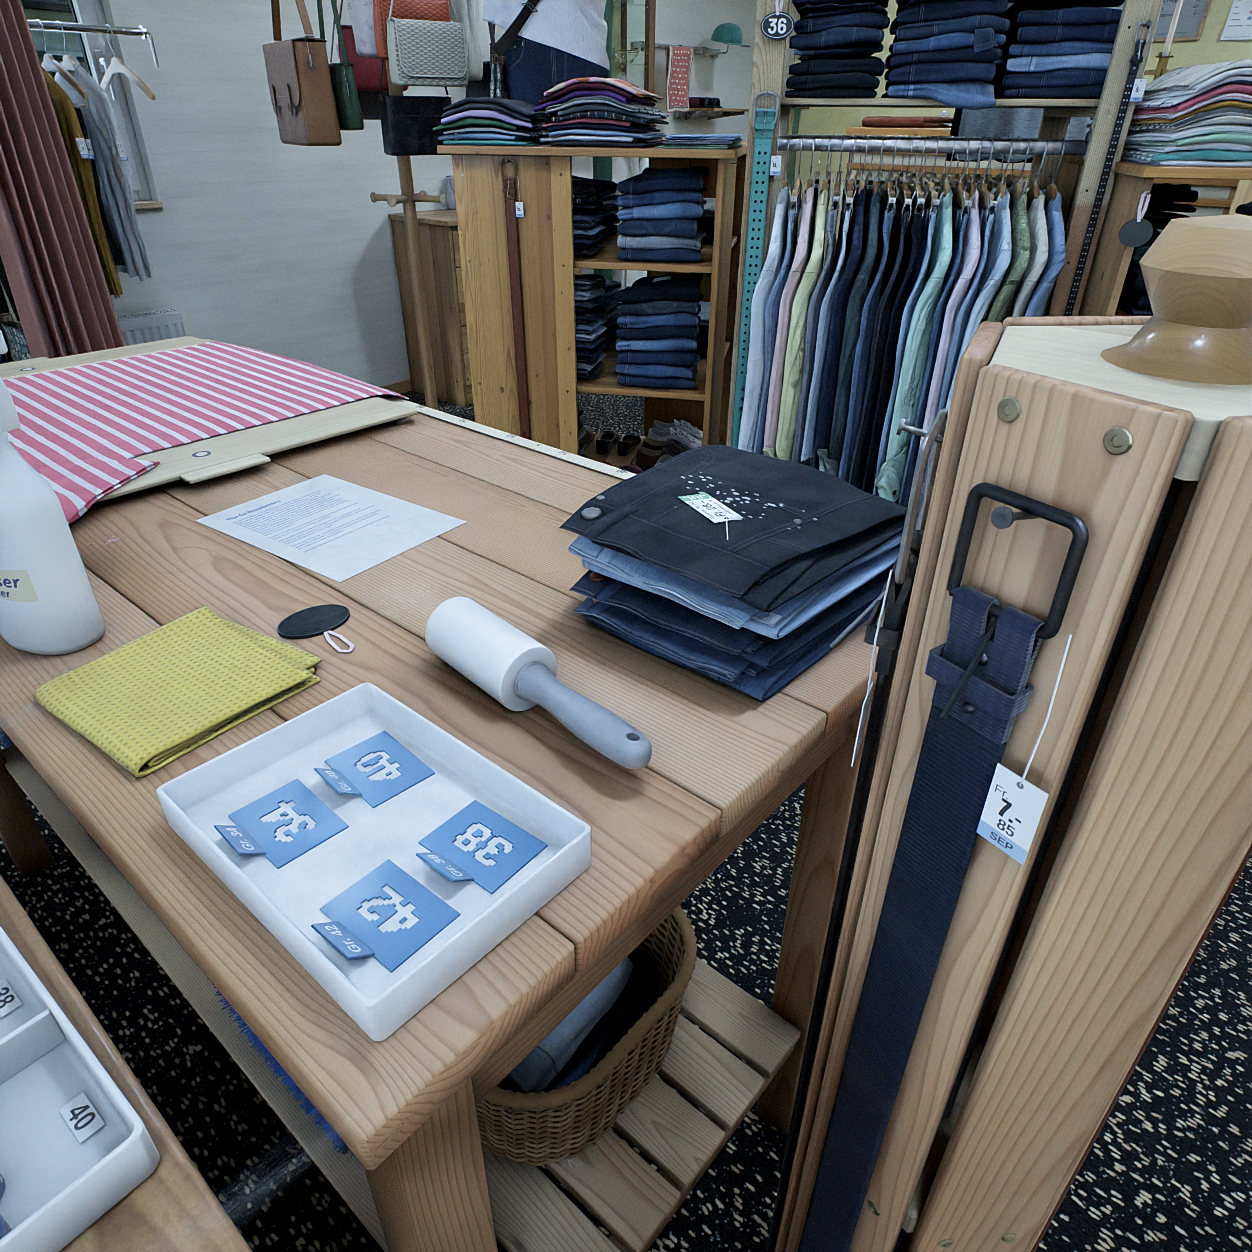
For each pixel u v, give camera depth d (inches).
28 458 39.35
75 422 43.95
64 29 106.70
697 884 26.97
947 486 13.48
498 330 103.16
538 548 33.50
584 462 41.49
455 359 164.06
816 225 74.57
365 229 157.98
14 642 26.61
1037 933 14.50
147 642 26.47
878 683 16.25
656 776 22.00
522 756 22.65
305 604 29.56
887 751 16.33
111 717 23.20
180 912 18.15
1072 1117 17.55
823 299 75.62
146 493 38.03
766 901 62.76
